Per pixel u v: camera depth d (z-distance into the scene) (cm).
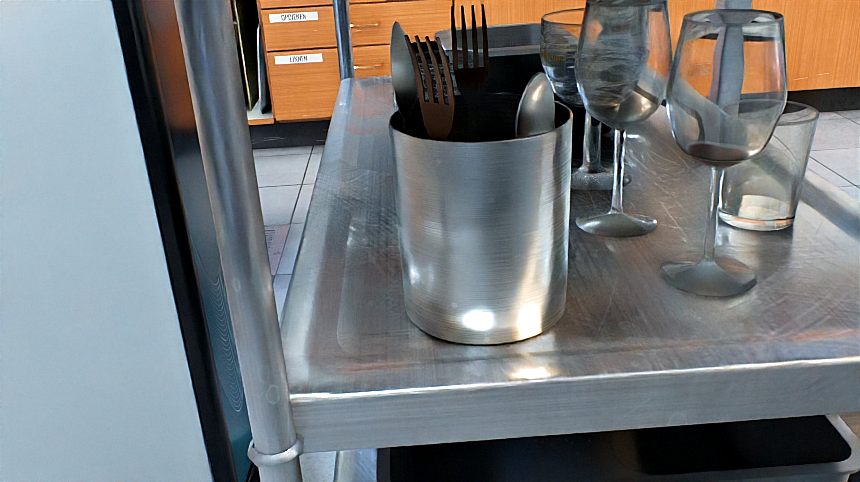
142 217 87.0
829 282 57.4
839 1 252.5
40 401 96.5
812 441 66.9
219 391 98.2
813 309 54.0
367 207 75.8
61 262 89.0
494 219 48.1
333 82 254.9
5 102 81.5
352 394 46.9
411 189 49.6
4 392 95.8
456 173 47.1
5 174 84.6
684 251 63.4
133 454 100.1
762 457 76.1
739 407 48.4
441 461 82.5
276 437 44.7
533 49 90.1
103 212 86.7
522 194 47.8
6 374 94.8
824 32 256.3
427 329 53.4
